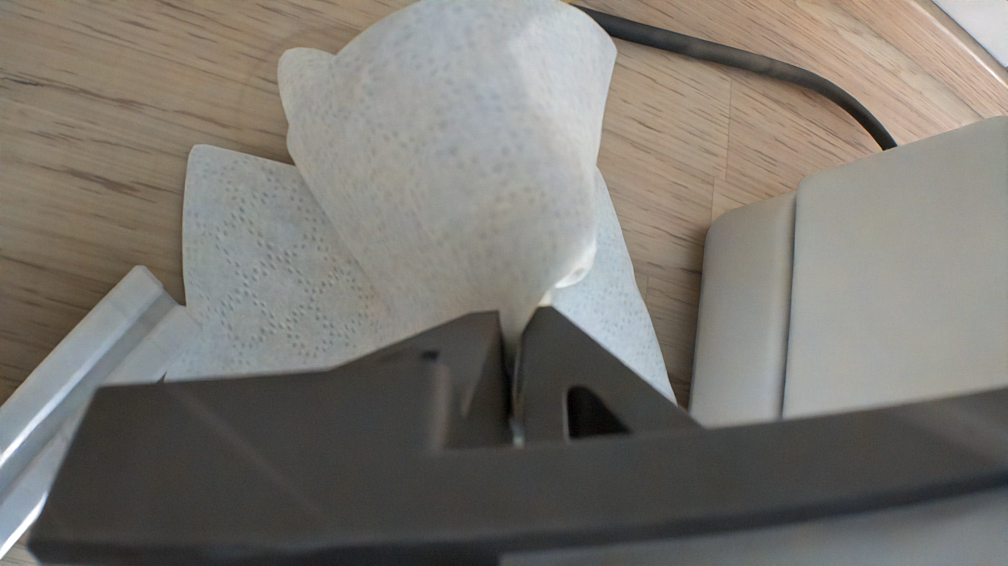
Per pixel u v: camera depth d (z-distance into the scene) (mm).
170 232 179
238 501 51
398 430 55
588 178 120
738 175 273
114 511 52
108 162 173
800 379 199
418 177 112
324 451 54
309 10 204
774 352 211
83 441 57
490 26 115
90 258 169
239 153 188
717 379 227
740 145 276
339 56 120
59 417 146
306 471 53
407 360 88
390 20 115
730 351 225
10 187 161
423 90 112
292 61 162
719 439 50
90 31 174
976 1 304
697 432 51
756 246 226
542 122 113
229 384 61
